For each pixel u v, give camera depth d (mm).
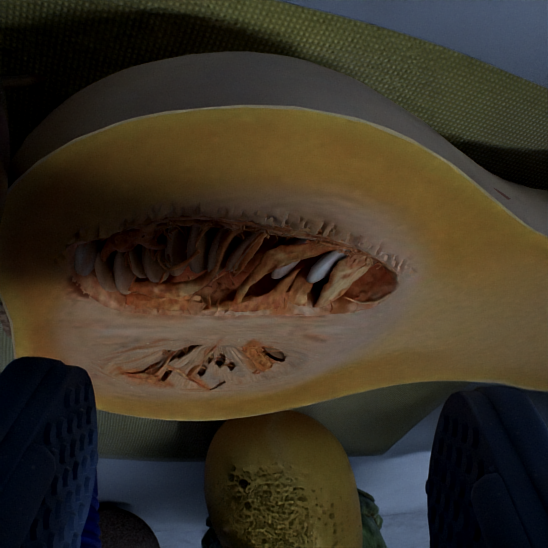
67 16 137
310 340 165
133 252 133
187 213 118
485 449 76
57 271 127
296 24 147
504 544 61
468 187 122
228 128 102
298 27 148
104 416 318
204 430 348
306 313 154
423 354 181
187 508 484
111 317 144
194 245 131
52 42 142
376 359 179
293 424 299
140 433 341
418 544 595
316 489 282
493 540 62
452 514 84
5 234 116
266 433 293
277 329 158
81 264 127
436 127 181
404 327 166
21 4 132
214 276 140
